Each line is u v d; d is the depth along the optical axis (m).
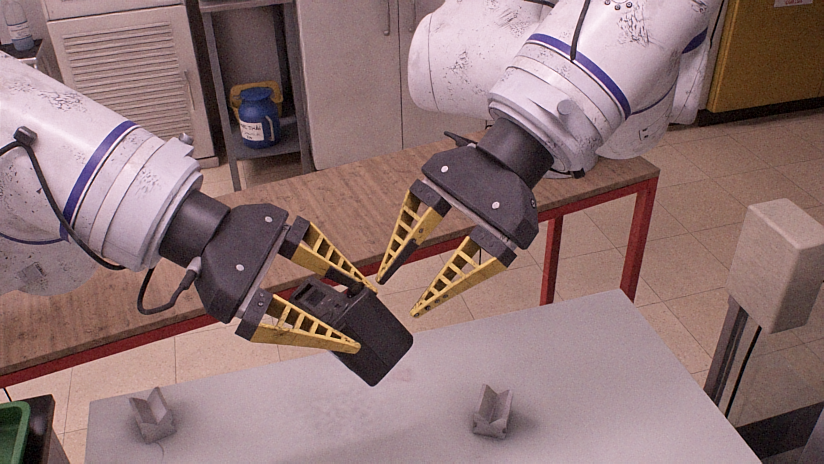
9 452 0.865
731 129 3.224
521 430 0.910
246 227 0.542
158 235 0.497
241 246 0.525
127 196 0.485
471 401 0.951
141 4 2.612
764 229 0.990
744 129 3.222
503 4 0.687
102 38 2.617
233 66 3.174
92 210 0.482
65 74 2.653
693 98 1.206
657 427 0.907
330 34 2.519
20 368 1.010
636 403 0.940
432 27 0.691
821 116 3.317
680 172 2.925
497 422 0.883
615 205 2.736
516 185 0.531
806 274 0.965
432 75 0.689
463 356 1.020
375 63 2.626
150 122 2.846
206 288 0.504
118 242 0.494
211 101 3.233
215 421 0.933
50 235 0.548
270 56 3.196
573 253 2.496
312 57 2.547
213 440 0.907
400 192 1.348
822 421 0.829
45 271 0.597
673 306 2.257
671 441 0.888
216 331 2.214
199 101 2.858
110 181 0.482
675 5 0.518
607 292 1.126
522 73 0.534
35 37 2.872
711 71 3.068
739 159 3.002
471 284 0.539
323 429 0.919
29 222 0.519
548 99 0.516
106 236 0.492
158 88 2.778
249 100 2.758
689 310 2.239
